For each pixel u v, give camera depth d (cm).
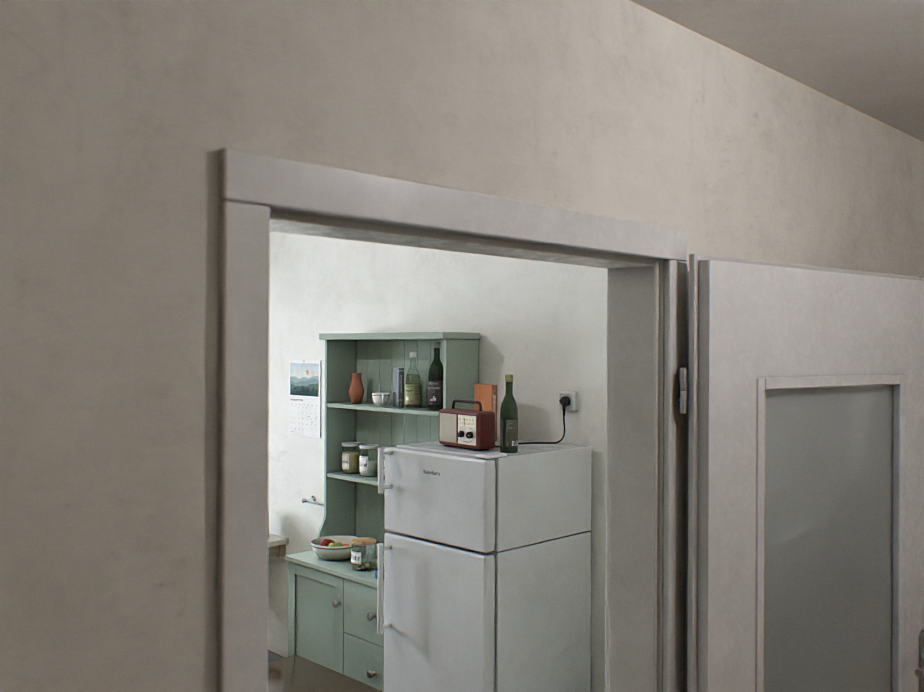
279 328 508.7
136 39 101.3
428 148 133.1
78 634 96.8
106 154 98.9
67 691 96.0
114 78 99.5
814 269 201.1
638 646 180.7
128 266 100.7
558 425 362.6
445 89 135.6
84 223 97.2
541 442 354.8
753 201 204.7
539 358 369.9
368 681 382.3
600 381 347.6
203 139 107.2
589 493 345.5
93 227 97.9
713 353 175.3
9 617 91.9
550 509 328.8
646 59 173.8
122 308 100.2
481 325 394.0
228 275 107.8
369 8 125.1
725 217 195.6
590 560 346.1
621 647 183.7
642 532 180.1
